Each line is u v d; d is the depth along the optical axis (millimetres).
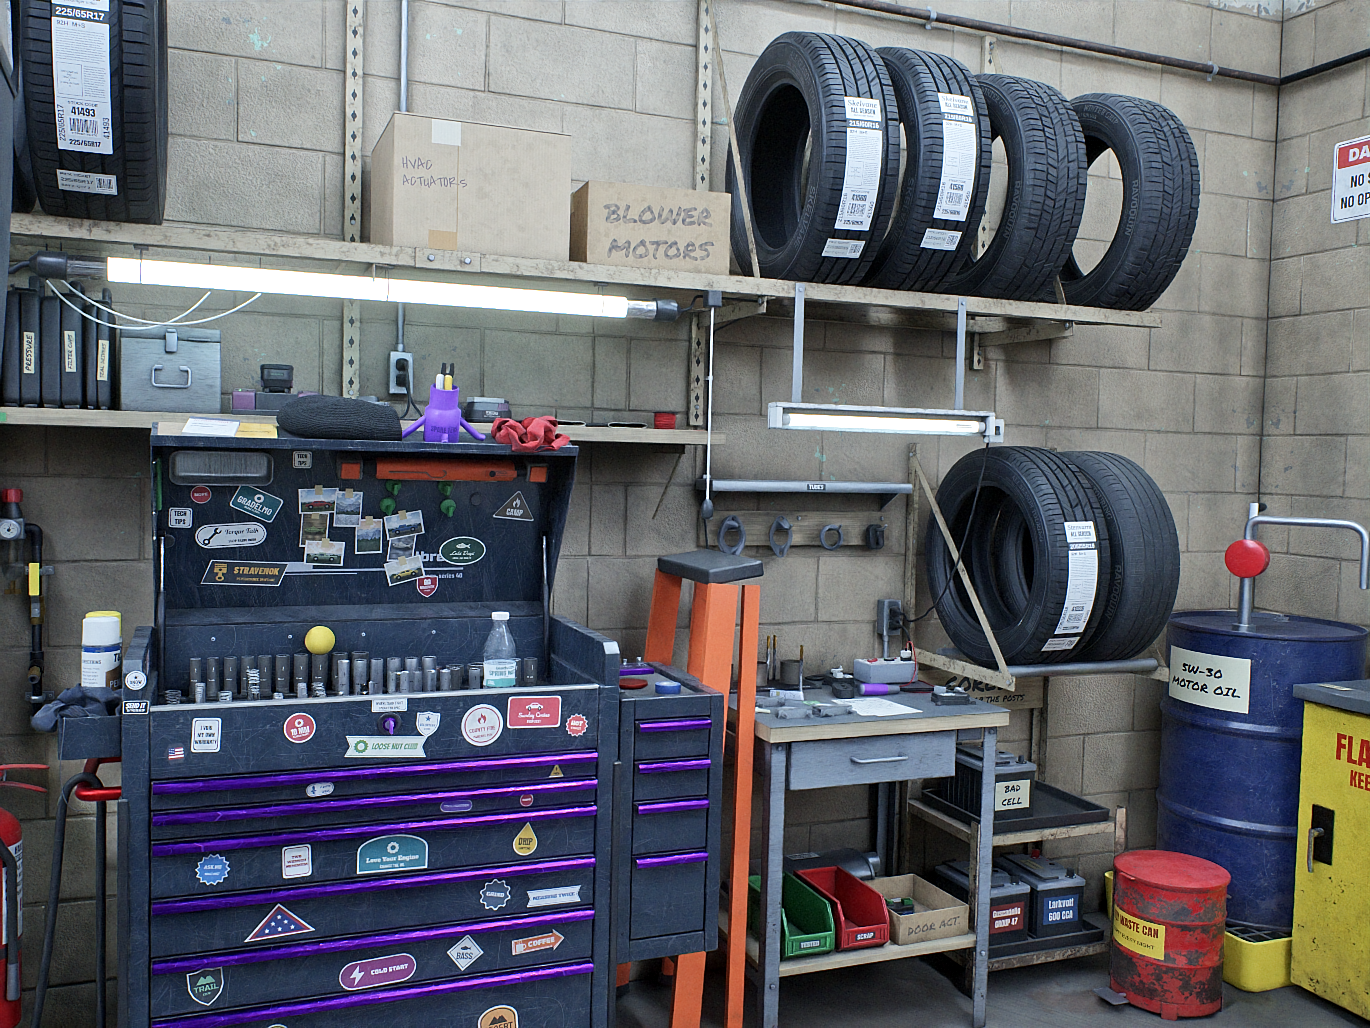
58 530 2796
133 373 2606
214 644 2542
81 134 2200
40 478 2777
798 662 3433
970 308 3166
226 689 2505
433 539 2731
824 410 3002
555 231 2748
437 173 2641
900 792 3712
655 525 3357
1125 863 3387
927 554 3606
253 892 2189
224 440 2329
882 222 2882
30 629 2786
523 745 2372
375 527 2669
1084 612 3137
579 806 2413
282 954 2199
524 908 2393
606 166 3245
